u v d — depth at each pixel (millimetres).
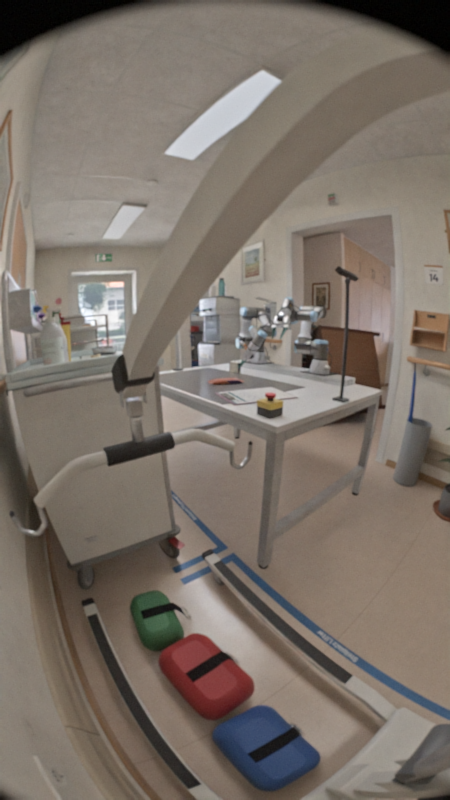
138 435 491
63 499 791
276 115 82
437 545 1093
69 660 550
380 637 703
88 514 861
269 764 261
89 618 708
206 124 983
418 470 1614
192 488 1775
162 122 934
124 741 355
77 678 504
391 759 167
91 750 200
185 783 204
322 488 1741
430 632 645
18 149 520
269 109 83
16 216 950
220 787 225
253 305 2864
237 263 2885
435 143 649
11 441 989
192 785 199
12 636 317
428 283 1348
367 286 3764
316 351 1560
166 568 1123
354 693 451
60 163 1109
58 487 417
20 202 949
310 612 880
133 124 897
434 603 770
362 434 2629
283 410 1012
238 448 2363
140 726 370
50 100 381
